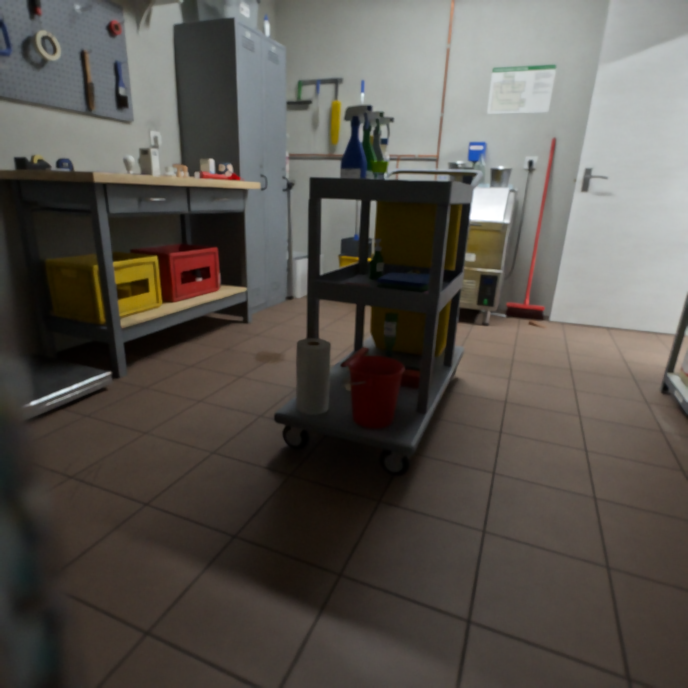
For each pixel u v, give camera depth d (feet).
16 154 6.797
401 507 4.317
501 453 5.301
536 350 8.988
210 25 8.804
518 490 4.639
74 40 7.260
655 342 9.823
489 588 3.460
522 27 10.215
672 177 9.545
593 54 9.871
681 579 3.614
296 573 3.525
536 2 9.991
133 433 5.414
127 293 7.267
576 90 10.167
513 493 4.589
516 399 6.749
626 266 10.288
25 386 5.926
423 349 4.797
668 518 4.313
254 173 9.933
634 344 9.624
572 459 5.236
